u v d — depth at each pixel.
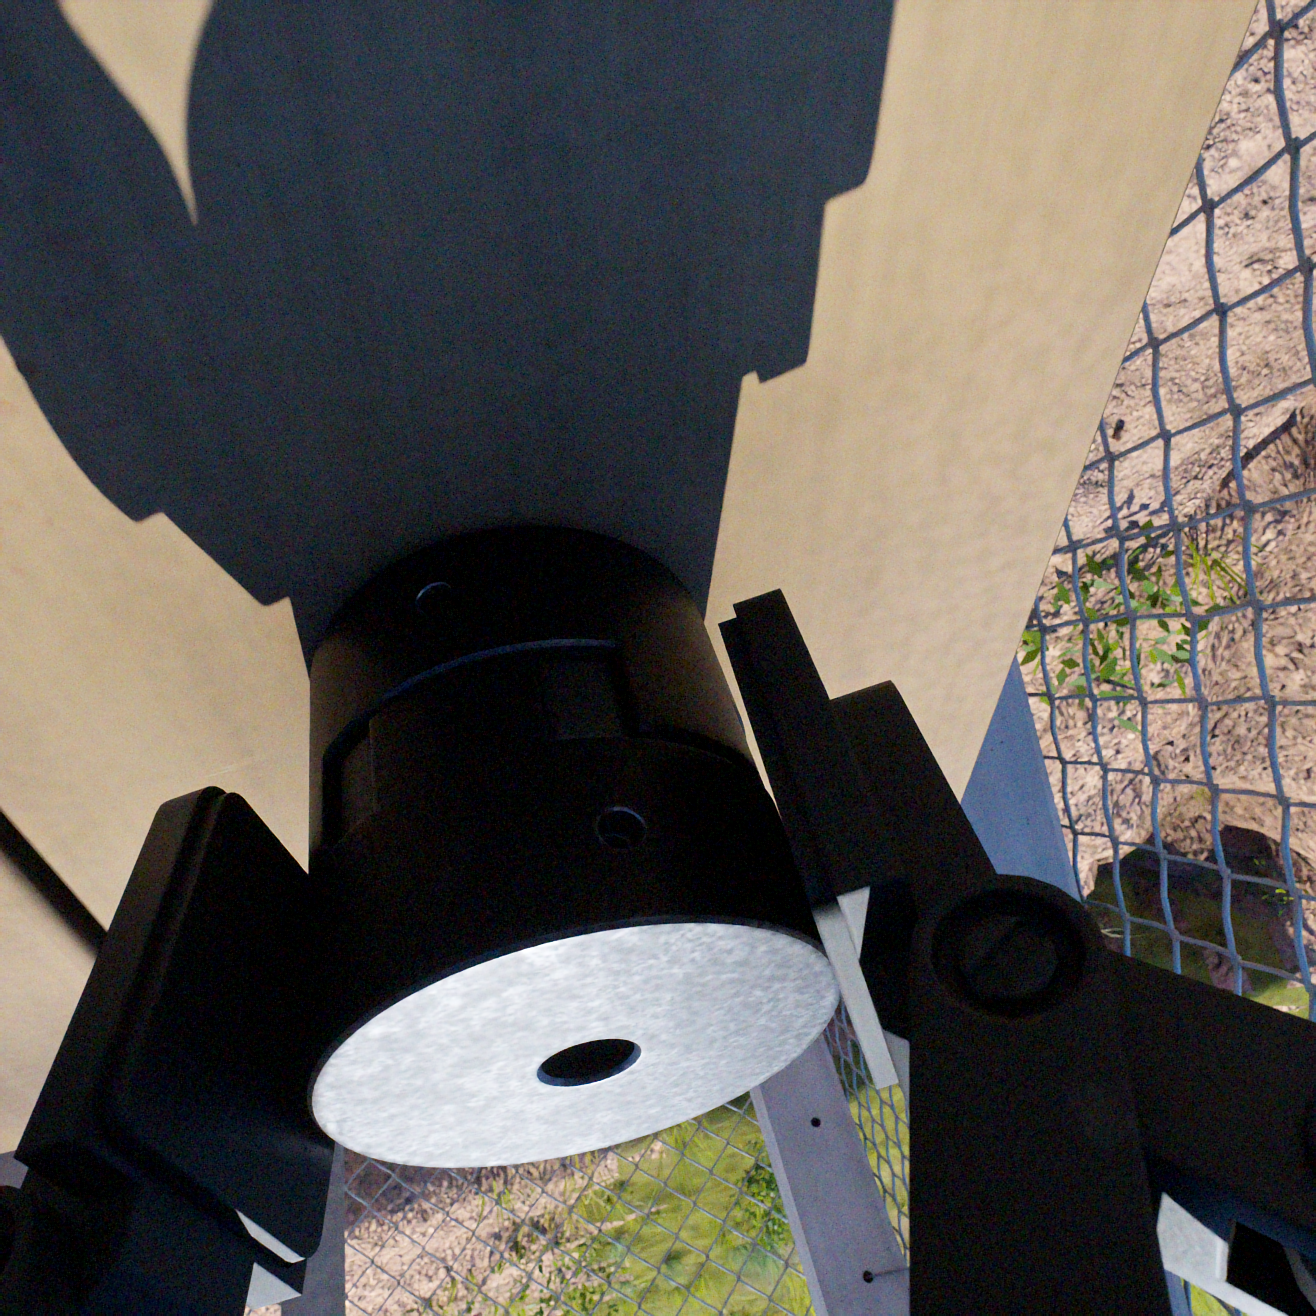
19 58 0.075
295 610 0.119
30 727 0.122
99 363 0.092
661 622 0.112
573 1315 3.858
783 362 0.110
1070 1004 0.058
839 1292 1.247
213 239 0.087
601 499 0.118
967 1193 0.052
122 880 0.147
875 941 0.070
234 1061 0.088
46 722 0.122
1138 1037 0.061
